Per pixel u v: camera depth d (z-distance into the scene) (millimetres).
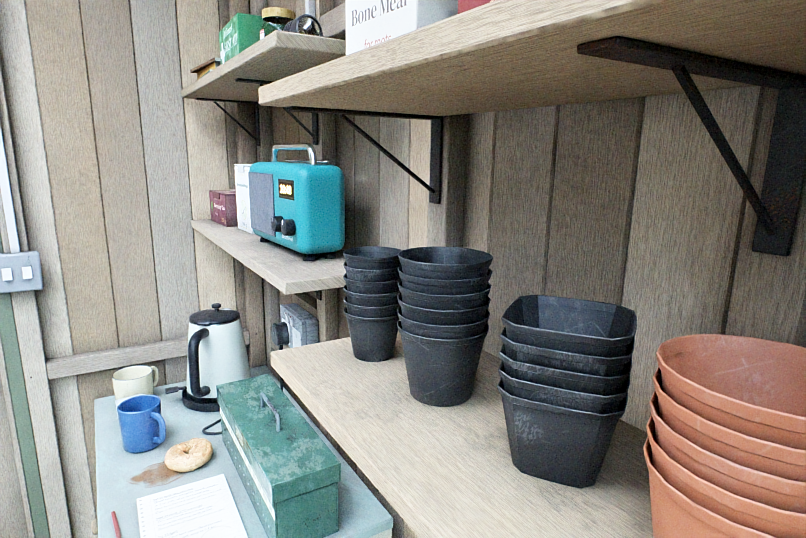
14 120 1113
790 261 336
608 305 398
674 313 442
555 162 542
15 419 1199
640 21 187
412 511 340
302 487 779
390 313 563
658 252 449
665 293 447
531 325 416
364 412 464
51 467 1258
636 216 464
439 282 436
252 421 927
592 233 507
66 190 1188
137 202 1271
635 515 336
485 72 306
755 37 208
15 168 1107
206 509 872
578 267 526
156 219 1301
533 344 344
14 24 1082
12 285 1118
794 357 270
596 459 352
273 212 877
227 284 1429
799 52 235
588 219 509
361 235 950
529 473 374
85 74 1164
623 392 352
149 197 1284
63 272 1218
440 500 347
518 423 362
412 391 490
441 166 658
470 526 323
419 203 770
